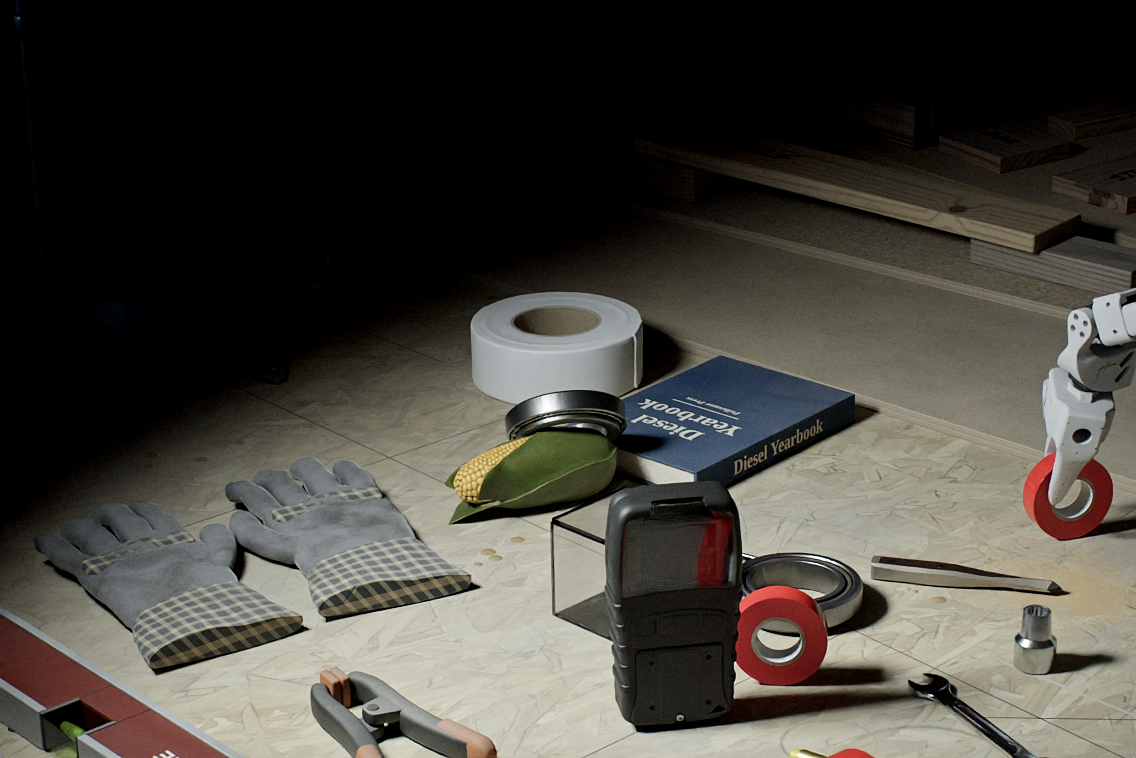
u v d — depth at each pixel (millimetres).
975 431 2299
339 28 5097
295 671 1941
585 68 5716
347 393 2438
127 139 4844
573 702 1889
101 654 1971
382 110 5231
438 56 6068
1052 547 2109
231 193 5009
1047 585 2026
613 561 1799
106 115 4826
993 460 2269
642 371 2449
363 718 1846
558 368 2380
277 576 2087
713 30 5984
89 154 5069
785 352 2479
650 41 5843
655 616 1815
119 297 4958
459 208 5624
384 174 5277
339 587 2018
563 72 5615
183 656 1946
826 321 2553
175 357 2531
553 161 5660
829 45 6274
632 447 2244
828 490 2218
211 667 1949
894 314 2567
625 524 1787
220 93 4931
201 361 2520
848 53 6303
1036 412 2334
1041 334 2509
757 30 6032
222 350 2516
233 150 4987
